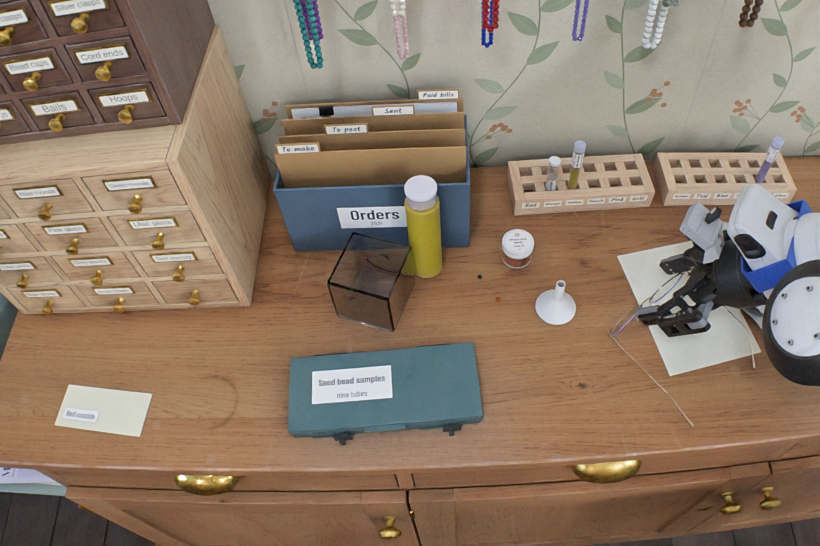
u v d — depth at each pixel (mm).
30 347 786
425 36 740
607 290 784
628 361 725
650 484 824
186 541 1140
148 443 701
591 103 827
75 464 688
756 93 806
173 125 613
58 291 771
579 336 749
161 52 563
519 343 750
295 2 620
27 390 748
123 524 999
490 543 1139
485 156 909
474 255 829
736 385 695
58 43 524
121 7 498
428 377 706
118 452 695
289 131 793
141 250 704
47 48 529
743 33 727
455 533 1054
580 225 846
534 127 863
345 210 778
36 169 593
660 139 881
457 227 802
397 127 785
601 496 848
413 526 970
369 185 744
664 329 674
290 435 699
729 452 775
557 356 736
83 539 1388
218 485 770
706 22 717
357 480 810
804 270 453
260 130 858
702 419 676
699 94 811
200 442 699
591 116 846
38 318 813
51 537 1391
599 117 848
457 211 776
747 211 560
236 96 776
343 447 688
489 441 682
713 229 617
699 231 611
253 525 996
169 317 802
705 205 854
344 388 704
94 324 802
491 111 839
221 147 715
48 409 731
